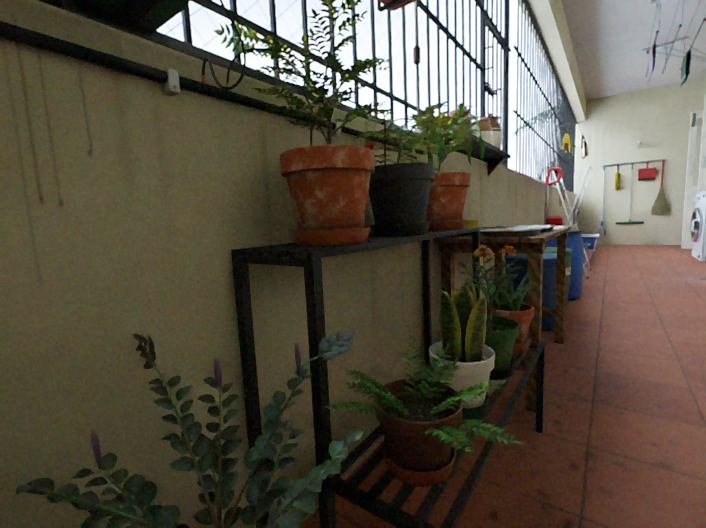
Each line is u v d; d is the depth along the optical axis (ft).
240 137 2.130
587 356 5.516
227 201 2.075
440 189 3.326
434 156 4.433
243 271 2.075
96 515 0.921
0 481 1.333
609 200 21.947
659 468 3.095
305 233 2.000
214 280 2.025
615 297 9.068
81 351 1.524
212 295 2.019
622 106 21.008
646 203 20.920
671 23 13.105
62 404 1.478
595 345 5.945
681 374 4.792
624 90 20.373
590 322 7.162
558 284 5.998
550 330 6.772
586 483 2.963
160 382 1.358
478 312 2.171
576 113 20.395
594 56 15.642
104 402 1.602
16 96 1.330
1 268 1.314
